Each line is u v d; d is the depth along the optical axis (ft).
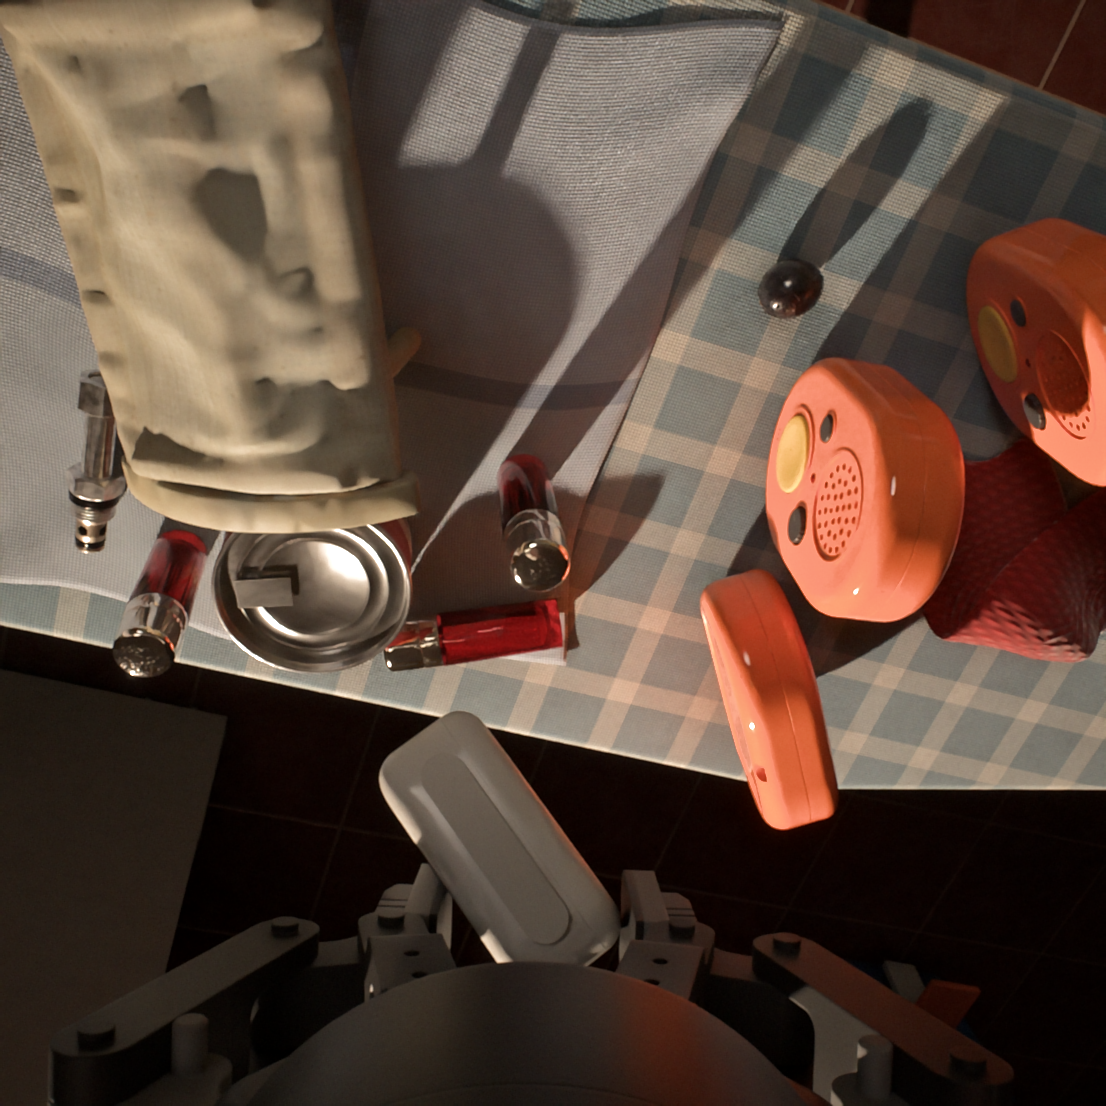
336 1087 0.341
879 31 1.497
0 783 4.455
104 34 0.946
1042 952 6.729
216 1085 0.529
